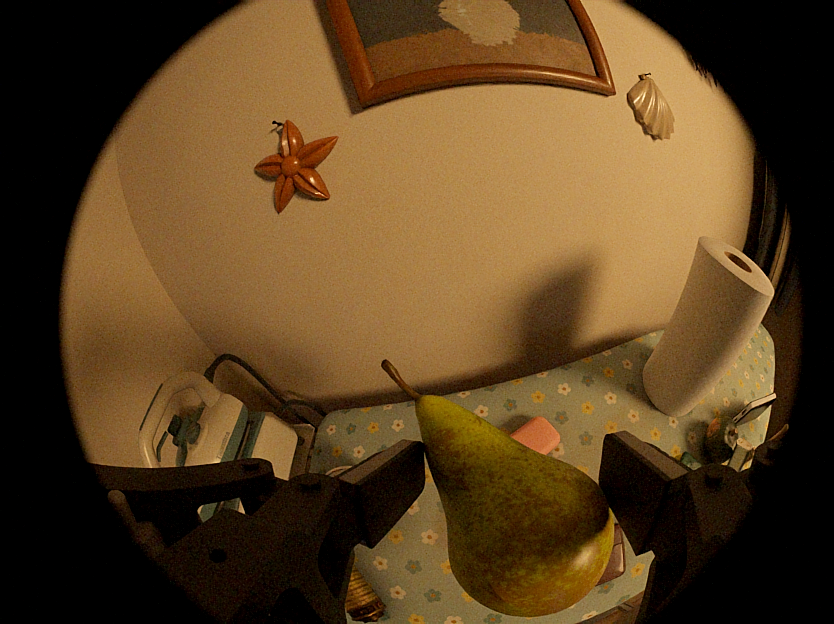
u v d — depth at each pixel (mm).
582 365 301
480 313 358
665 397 175
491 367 455
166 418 201
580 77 104
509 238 275
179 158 114
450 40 98
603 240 271
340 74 123
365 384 475
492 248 285
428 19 74
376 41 93
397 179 221
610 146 172
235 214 212
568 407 259
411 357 420
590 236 268
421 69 127
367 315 349
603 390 255
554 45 81
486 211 251
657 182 187
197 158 132
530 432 232
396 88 136
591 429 222
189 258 233
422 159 207
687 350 135
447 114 172
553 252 289
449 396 339
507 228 266
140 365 165
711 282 89
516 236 273
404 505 52
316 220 243
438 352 414
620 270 306
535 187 228
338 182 216
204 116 91
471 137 190
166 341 253
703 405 141
